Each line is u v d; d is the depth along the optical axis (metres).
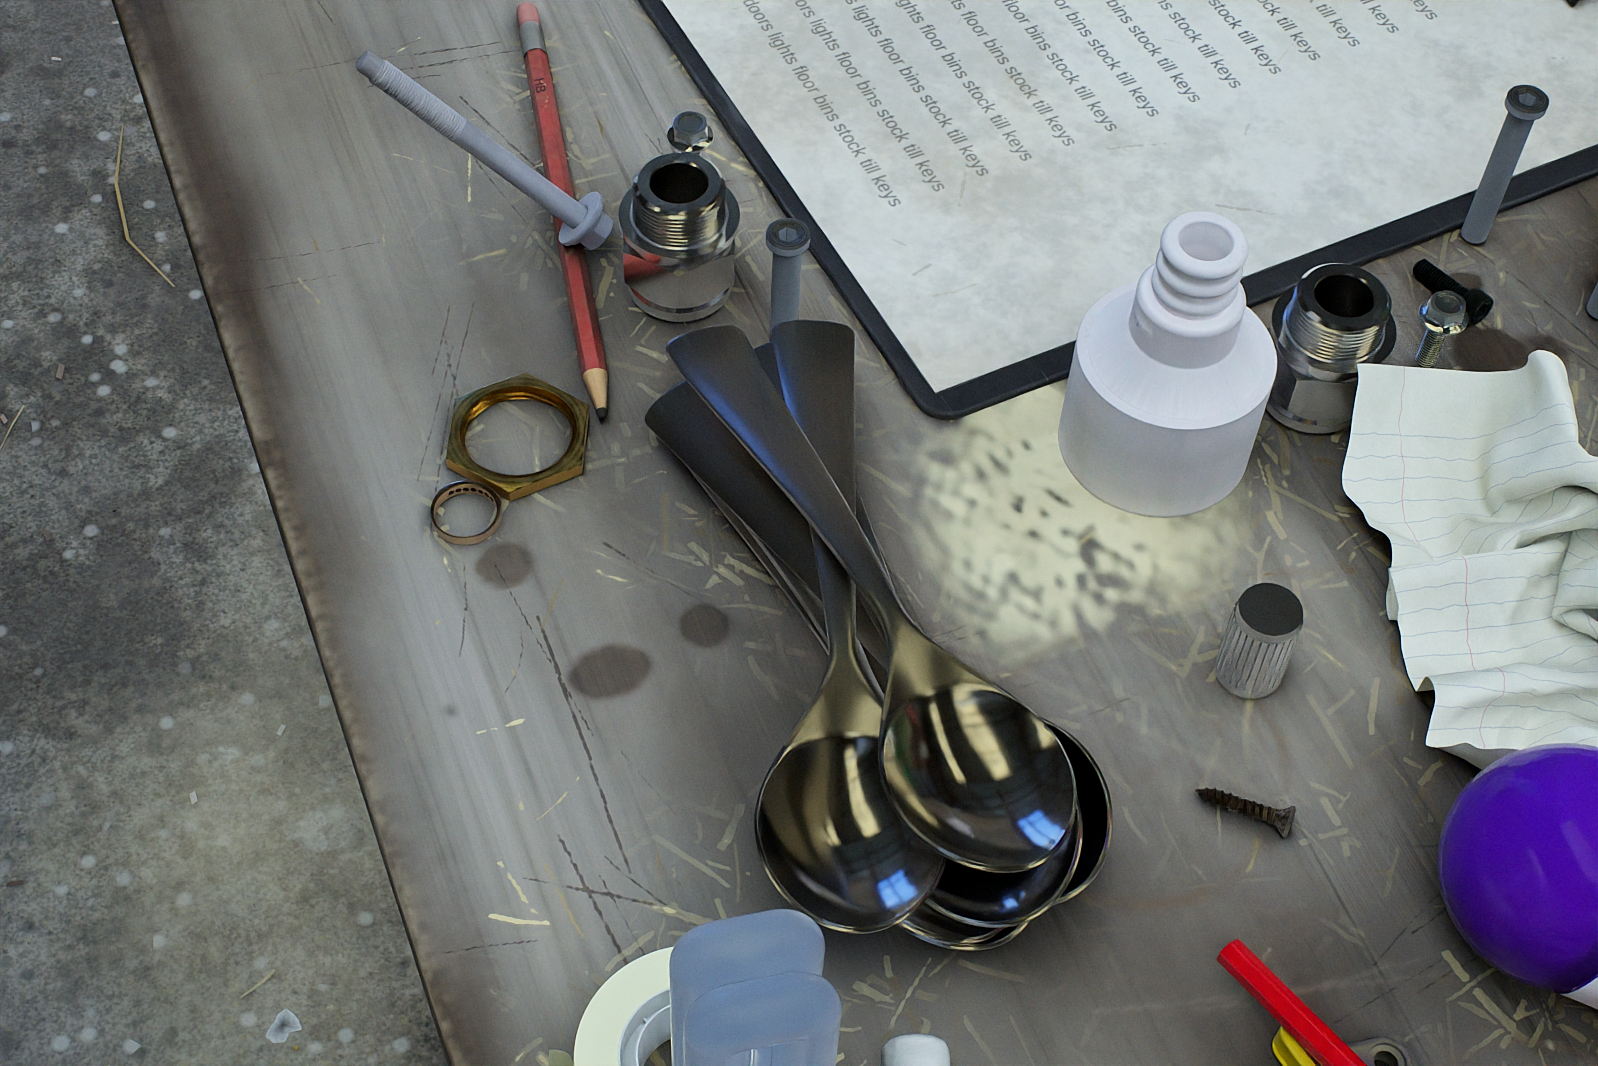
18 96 1.854
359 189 0.712
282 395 0.664
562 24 0.758
